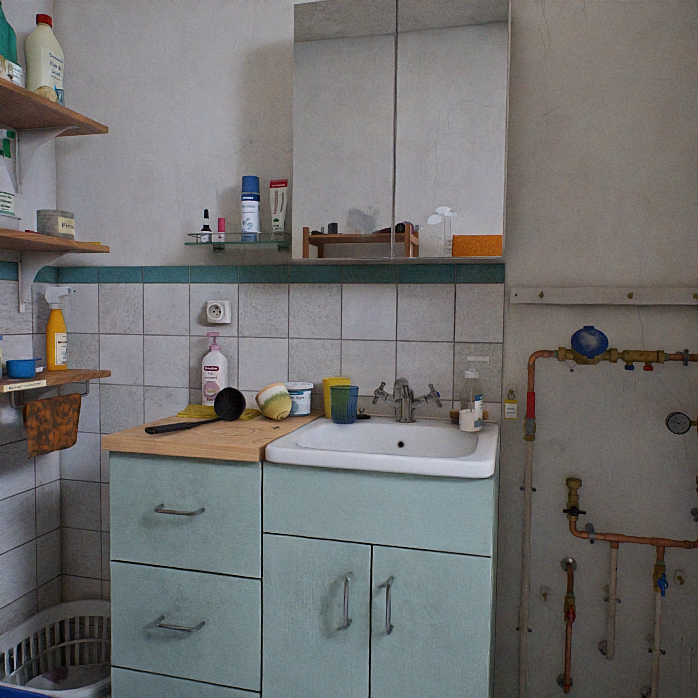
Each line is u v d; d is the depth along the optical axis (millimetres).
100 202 1834
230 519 1284
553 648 1571
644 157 1459
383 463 1177
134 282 1812
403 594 1199
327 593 1239
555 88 1500
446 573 1176
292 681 1268
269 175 1696
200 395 1776
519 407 1561
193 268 1760
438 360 1599
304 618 1254
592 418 1519
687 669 1494
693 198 1438
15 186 1720
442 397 1601
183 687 1334
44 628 1863
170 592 1329
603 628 1538
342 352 1662
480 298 1564
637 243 1473
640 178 1464
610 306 1495
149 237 1799
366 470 1205
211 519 1295
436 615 1185
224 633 1302
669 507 1485
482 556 1162
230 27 1702
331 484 1225
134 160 1798
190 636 1323
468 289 1570
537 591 1574
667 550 1492
